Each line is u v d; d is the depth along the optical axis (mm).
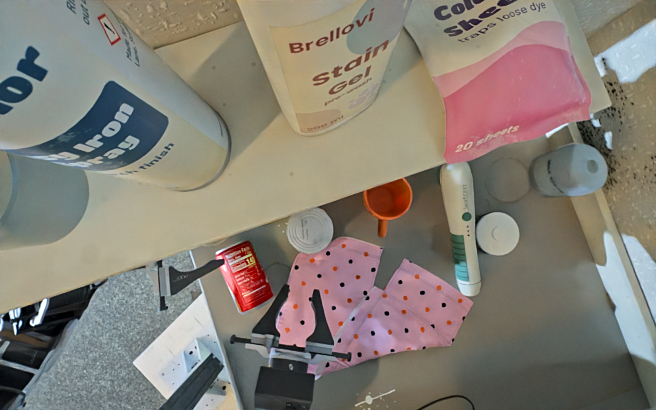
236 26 212
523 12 181
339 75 132
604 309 626
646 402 616
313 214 534
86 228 205
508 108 189
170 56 211
